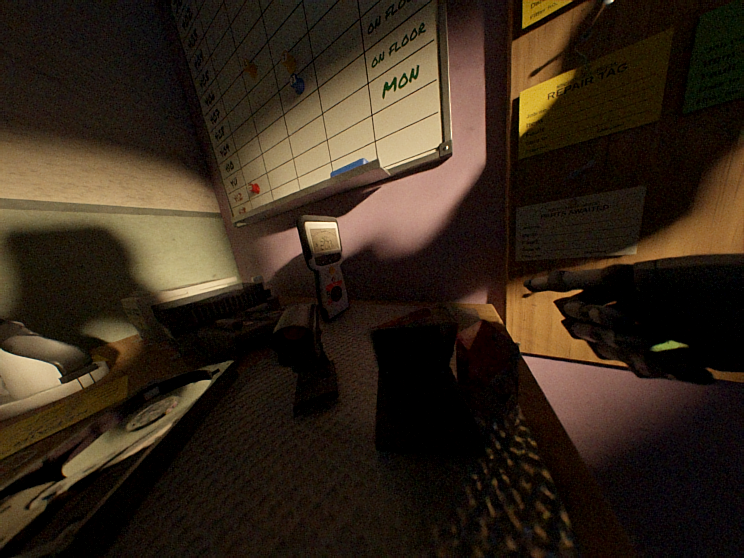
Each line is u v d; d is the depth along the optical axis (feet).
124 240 1.634
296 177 1.535
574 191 0.780
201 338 0.961
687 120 0.624
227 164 1.940
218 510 0.360
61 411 0.712
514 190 0.884
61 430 0.622
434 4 0.861
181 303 1.257
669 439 0.897
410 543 0.287
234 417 0.569
